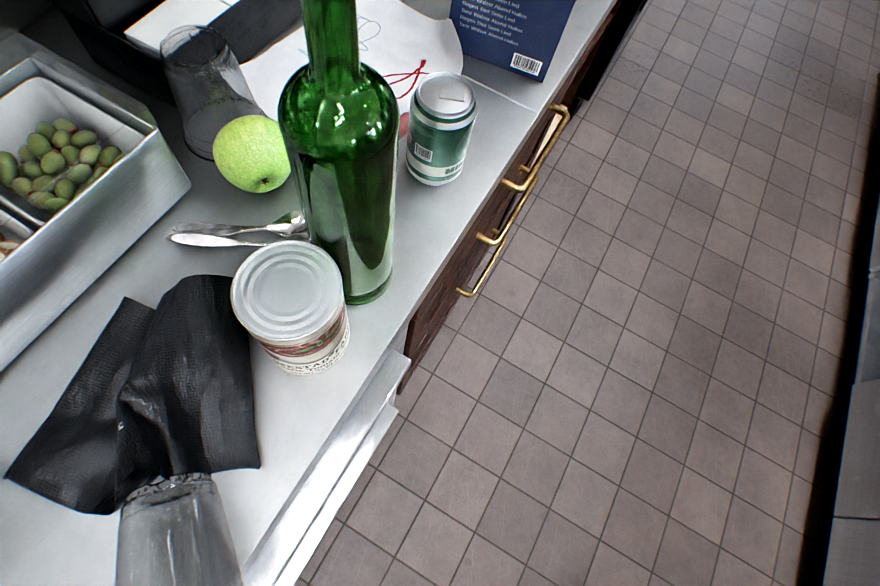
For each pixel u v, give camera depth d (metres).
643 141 1.822
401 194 0.520
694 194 1.736
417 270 0.482
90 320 0.426
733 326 1.518
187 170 0.504
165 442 0.378
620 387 1.390
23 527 0.355
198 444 0.371
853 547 1.086
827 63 2.159
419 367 1.353
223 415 0.373
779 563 1.231
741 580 1.204
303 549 0.732
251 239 0.477
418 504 1.201
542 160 0.684
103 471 0.370
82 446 0.370
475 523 1.196
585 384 1.383
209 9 0.518
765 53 2.140
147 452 0.348
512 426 1.309
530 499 1.234
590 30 0.675
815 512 1.296
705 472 1.311
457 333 1.408
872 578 1.009
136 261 0.454
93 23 0.475
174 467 0.374
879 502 1.085
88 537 0.357
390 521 1.178
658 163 1.782
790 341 1.517
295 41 0.602
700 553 1.221
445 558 1.156
